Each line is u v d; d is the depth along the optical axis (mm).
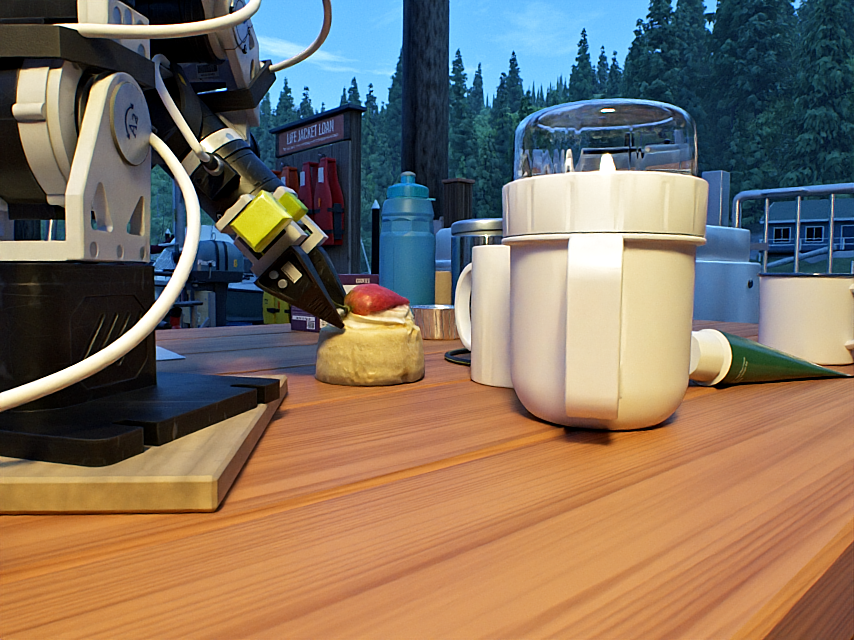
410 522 191
